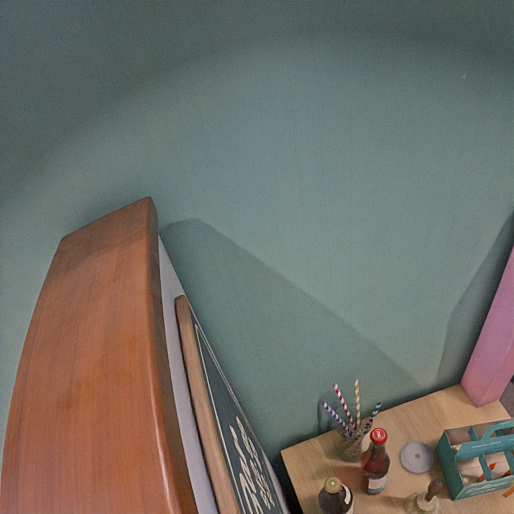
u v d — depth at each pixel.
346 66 0.207
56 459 0.126
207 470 0.210
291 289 0.458
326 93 0.230
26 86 0.104
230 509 0.194
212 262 0.368
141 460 0.124
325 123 0.262
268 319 0.490
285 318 0.502
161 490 0.119
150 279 0.179
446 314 0.642
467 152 0.335
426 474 0.792
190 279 0.374
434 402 0.873
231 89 0.198
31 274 0.254
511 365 0.723
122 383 0.141
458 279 0.563
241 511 0.207
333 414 0.686
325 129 0.268
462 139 0.316
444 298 0.597
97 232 0.220
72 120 0.154
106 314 0.165
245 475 0.281
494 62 0.217
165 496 0.118
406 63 0.214
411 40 0.189
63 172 0.190
